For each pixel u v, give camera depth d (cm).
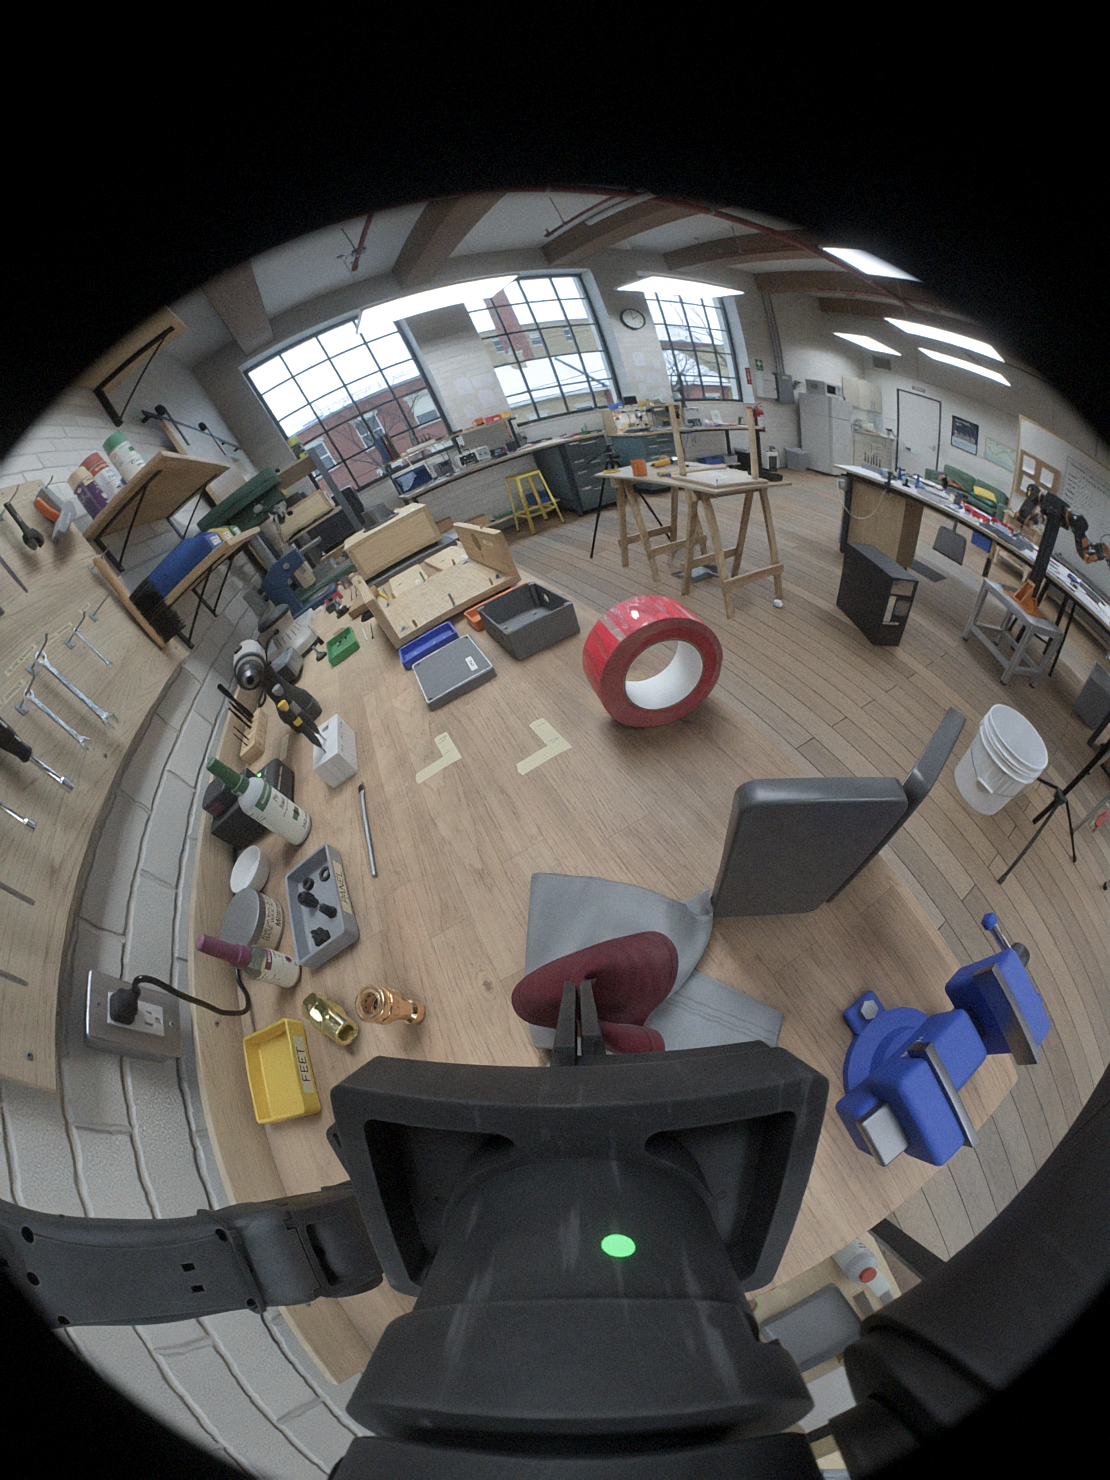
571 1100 6.4
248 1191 22.0
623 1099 6.3
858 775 120.9
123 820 32.4
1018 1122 50.9
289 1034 31.2
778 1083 6.0
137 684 36.2
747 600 178.6
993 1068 16.2
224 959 28.4
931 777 12.9
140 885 32.7
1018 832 89.4
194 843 46.2
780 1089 6.0
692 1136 7.3
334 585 98.7
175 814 43.6
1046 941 70.6
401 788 43.8
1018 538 61.5
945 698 121.8
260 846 48.3
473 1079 7.2
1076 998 55.3
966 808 101.7
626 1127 6.1
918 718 122.3
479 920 33.9
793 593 174.5
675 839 32.4
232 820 44.2
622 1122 6.1
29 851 14.6
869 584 124.9
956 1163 56.7
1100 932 56.3
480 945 32.9
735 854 18.9
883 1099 14.4
